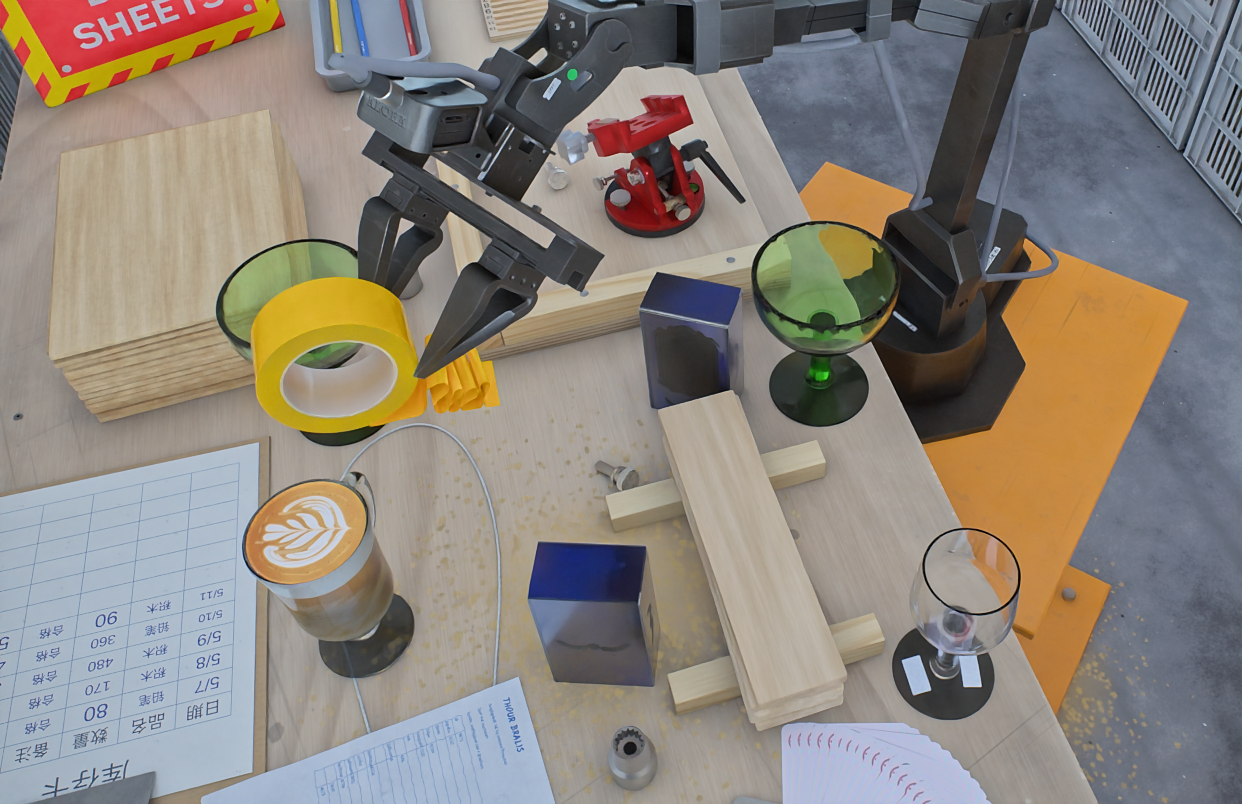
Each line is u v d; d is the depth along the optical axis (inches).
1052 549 38.96
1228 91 85.06
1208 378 77.30
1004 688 30.78
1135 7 94.10
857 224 49.52
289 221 38.82
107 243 37.04
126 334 34.46
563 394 37.43
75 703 30.45
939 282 39.74
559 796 28.95
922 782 28.95
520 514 34.43
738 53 25.71
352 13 51.62
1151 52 92.81
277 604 32.50
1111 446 41.76
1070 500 40.24
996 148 93.15
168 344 35.41
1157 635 65.02
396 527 34.15
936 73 99.81
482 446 36.08
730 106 47.34
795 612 29.45
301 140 46.00
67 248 36.90
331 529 27.68
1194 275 83.65
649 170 40.04
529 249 23.89
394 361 24.58
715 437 33.10
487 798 28.86
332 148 45.67
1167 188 89.88
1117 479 71.98
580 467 35.54
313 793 28.98
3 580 32.87
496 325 25.10
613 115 46.06
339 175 44.60
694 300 33.60
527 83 23.62
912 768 29.21
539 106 23.92
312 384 25.45
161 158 39.81
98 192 38.66
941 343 40.88
